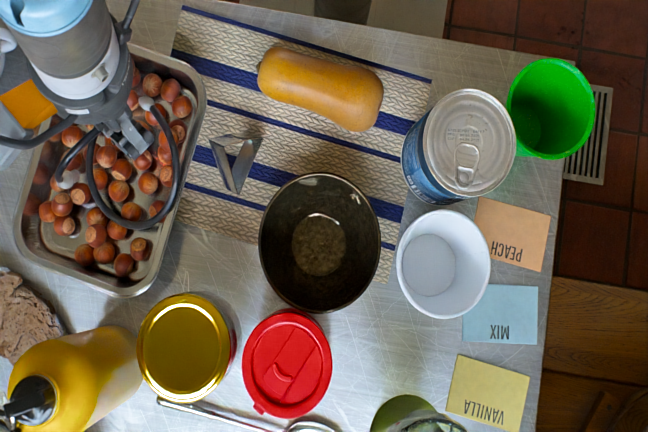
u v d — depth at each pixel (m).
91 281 0.744
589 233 1.698
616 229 1.699
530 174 0.796
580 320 1.226
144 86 0.777
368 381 0.782
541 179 0.796
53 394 0.554
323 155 0.792
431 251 0.782
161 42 0.802
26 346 0.766
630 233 1.700
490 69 0.803
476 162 0.684
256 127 0.793
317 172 0.740
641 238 1.697
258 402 0.661
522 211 0.792
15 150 0.545
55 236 0.787
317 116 0.794
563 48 1.724
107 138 0.771
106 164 0.764
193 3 0.805
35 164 0.755
